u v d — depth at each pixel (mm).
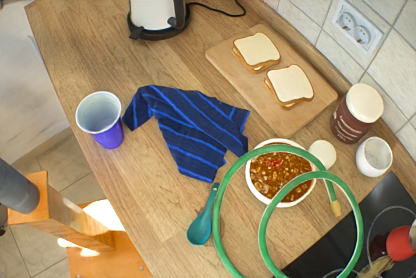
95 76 768
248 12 869
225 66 755
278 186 592
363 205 617
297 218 615
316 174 573
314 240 594
